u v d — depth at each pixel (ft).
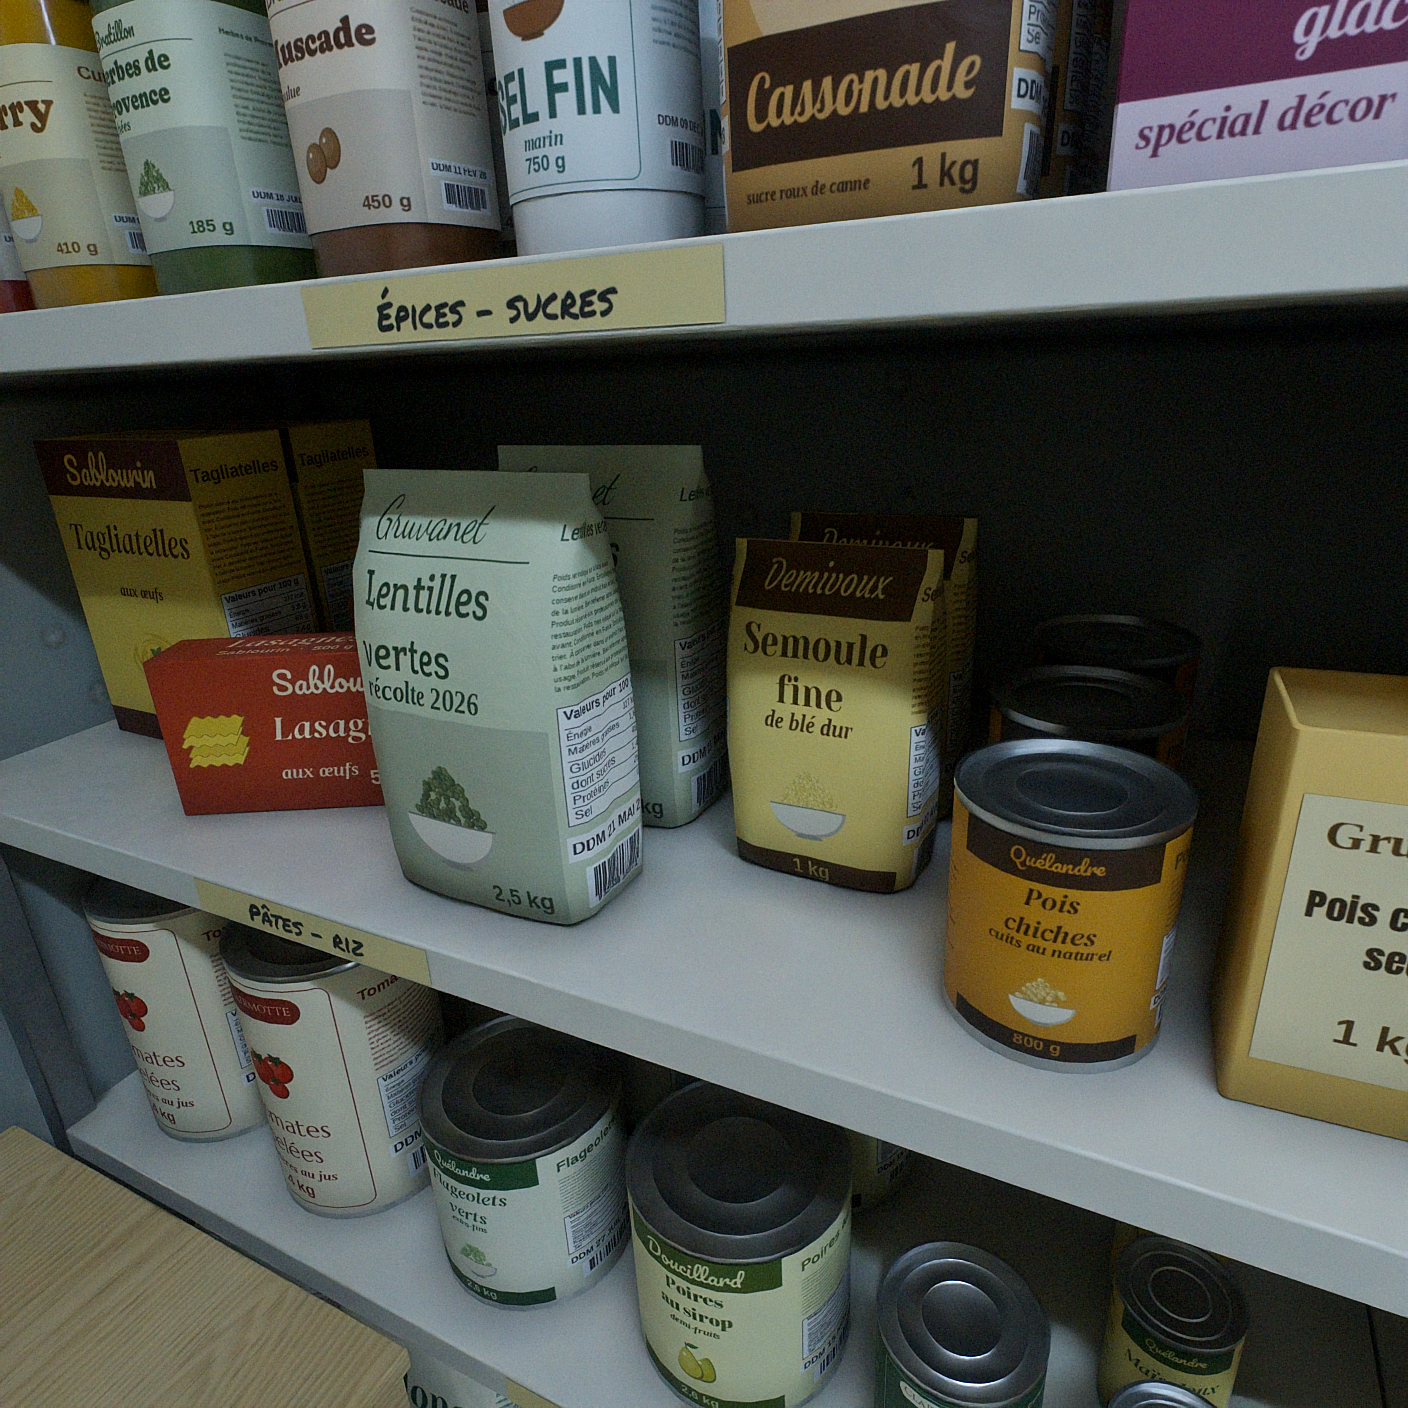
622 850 1.758
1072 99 1.203
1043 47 0.966
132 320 1.463
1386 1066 1.159
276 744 2.162
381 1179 2.499
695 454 1.822
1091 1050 1.305
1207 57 0.849
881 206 1.024
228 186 1.467
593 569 1.545
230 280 1.512
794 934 1.665
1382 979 1.124
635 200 1.200
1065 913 1.234
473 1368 2.175
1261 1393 1.999
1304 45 0.816
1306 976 1.160
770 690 1.703
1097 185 2.102
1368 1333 2.106
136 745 2.669
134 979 2.576
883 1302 1.846
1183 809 1.269
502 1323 2.224
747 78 1.036
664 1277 1.921
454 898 1.830
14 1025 2.739
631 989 1.543
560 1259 2.215
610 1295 2.277
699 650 1.925
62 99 1.569
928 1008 1.465
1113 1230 2.376
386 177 1.324
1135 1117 1.244
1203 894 1.721
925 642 1.586
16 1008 2.690
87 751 2.644
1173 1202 1.159
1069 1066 1.319
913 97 0.968
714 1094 2.232
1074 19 1.166
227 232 1.485
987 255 0.889
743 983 1.544
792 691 1.682
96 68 1.597
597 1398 2.054
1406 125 0.805
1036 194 1.100
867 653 1.602
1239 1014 1.216
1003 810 1.287
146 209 1.518
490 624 1.517
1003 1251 2.336
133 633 2.570
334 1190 2.478
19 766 2.564
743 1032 1.434
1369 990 1.134
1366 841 1.076
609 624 1.603
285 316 1.316
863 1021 1.444
